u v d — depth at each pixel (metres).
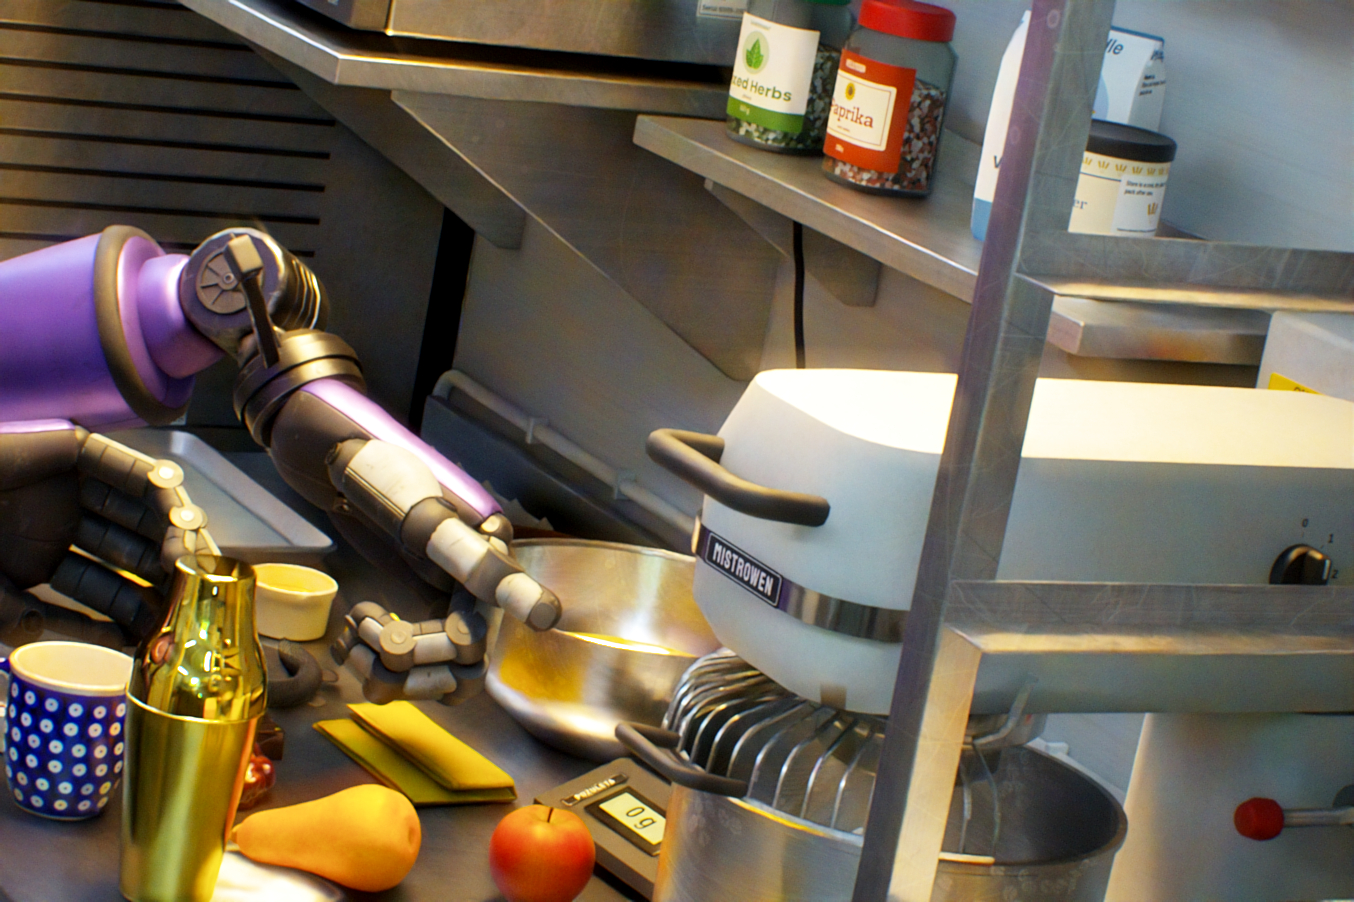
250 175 3.363
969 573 1.580
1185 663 2.002
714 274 3.012
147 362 2.646
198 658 2.295
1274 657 2.031
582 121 2.912
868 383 1.984
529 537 3.114
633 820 2.548
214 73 3.317
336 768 2.650
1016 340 1.556
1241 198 2.554
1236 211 2.558
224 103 3.330
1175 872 2.153
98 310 2.625
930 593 1.587
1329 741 2.097
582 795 2.590
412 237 3.461
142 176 3.312
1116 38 2.550
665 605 2.928
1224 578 1.995
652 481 3.201
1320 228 2.485
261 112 3.349
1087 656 1.967
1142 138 2.461
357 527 2.625
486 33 2.811
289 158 3.377
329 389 2.585
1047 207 1.544
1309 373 2.386
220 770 2.315
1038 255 1.546
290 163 3.379
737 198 2.834
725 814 1.967
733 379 3.051
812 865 1.937
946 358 2.841
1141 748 2.186
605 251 2.957
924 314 2.867
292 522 3.178
